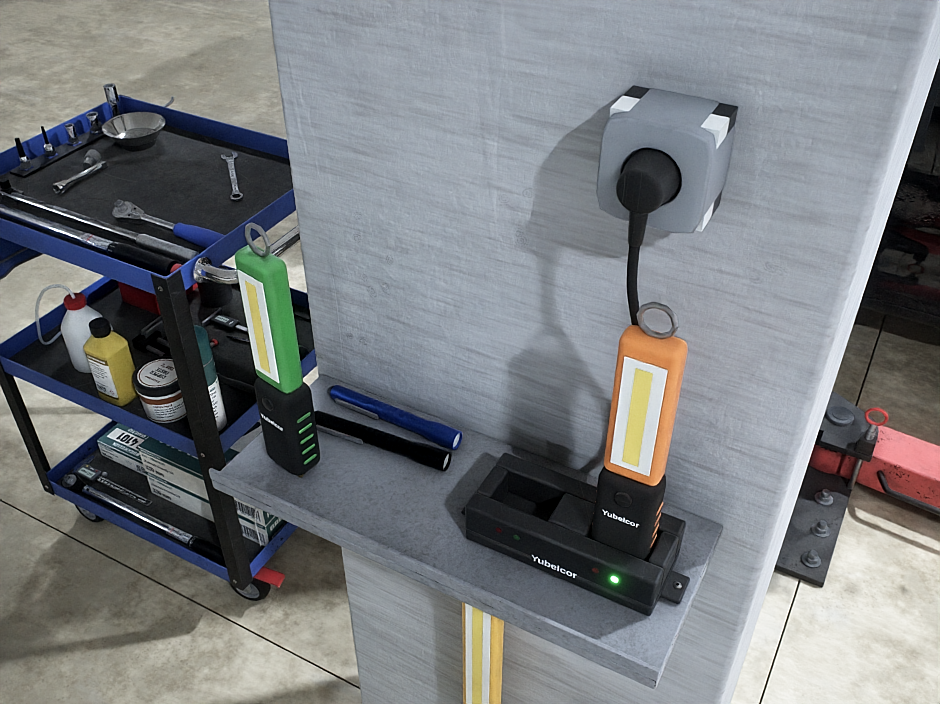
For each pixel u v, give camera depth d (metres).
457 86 0.672
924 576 2.091
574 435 0.815
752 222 0.619
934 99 2.153
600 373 0.759
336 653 1.934
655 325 0.705
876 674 1.897
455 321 0.808
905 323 2.839
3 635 1.967
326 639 1.960
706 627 0.872
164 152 1.851
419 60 0.676
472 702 1.066
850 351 2.731
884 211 0.807
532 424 0.833
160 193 1.720
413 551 0.762
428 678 1.196
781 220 0.608
